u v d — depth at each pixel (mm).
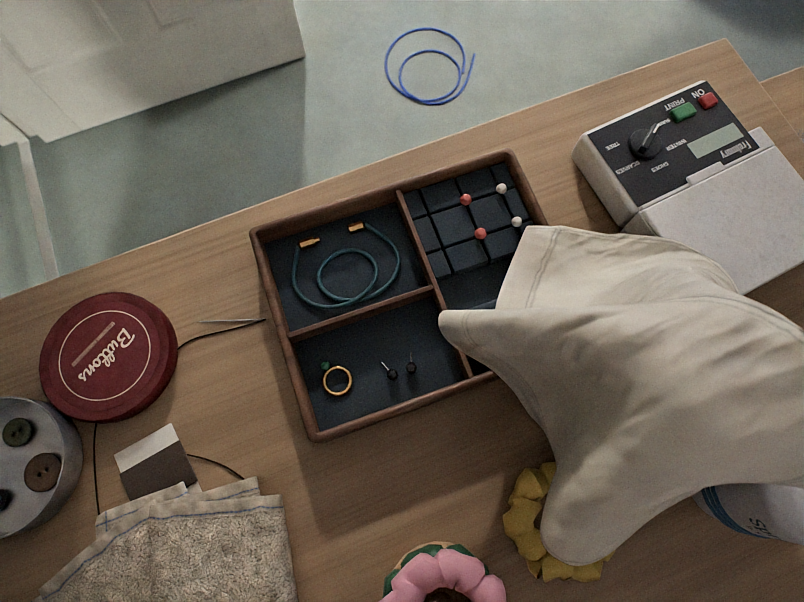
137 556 321
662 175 391
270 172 1466
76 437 359
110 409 360
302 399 348
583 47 1605
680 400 204
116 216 1422
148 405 370
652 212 372
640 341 220
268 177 1461
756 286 356
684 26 1634
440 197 405
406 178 430
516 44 1606
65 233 1406
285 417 372
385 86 1556
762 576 342
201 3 1296
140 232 1409
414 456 364
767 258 362
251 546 323
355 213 411
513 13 1643
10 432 360
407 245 404
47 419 368
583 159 413
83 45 1271
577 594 339
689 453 206
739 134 402
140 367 369
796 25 1641
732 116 408
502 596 290
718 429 199
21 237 1402
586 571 324
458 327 307
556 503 268
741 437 197
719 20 1643
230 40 1417
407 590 290
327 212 394
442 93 1550
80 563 322
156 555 314
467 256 390
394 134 1506
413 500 356
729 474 207
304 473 360
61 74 1304
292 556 345
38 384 377
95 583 317
